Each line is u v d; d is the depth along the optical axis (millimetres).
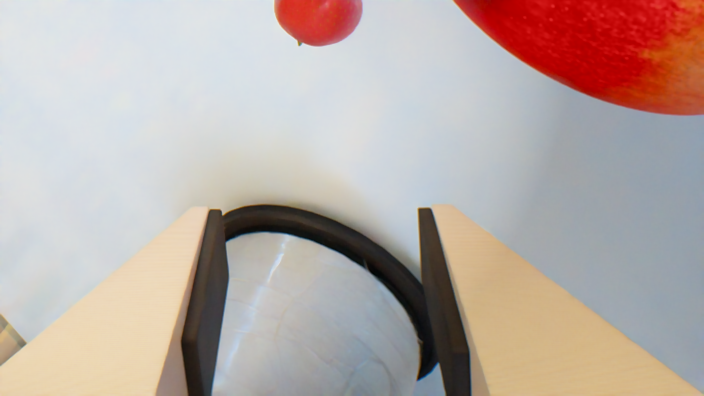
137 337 99
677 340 261
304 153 302
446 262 111
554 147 245
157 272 114
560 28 140
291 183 314
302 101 288
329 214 313
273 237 309
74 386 91
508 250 108
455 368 95
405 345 291
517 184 260
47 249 444
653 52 132
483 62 242
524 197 261
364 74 267
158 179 357
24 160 406
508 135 252
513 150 254
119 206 385
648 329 264
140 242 392
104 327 102
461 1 159
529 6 142
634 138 230
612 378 82
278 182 318
